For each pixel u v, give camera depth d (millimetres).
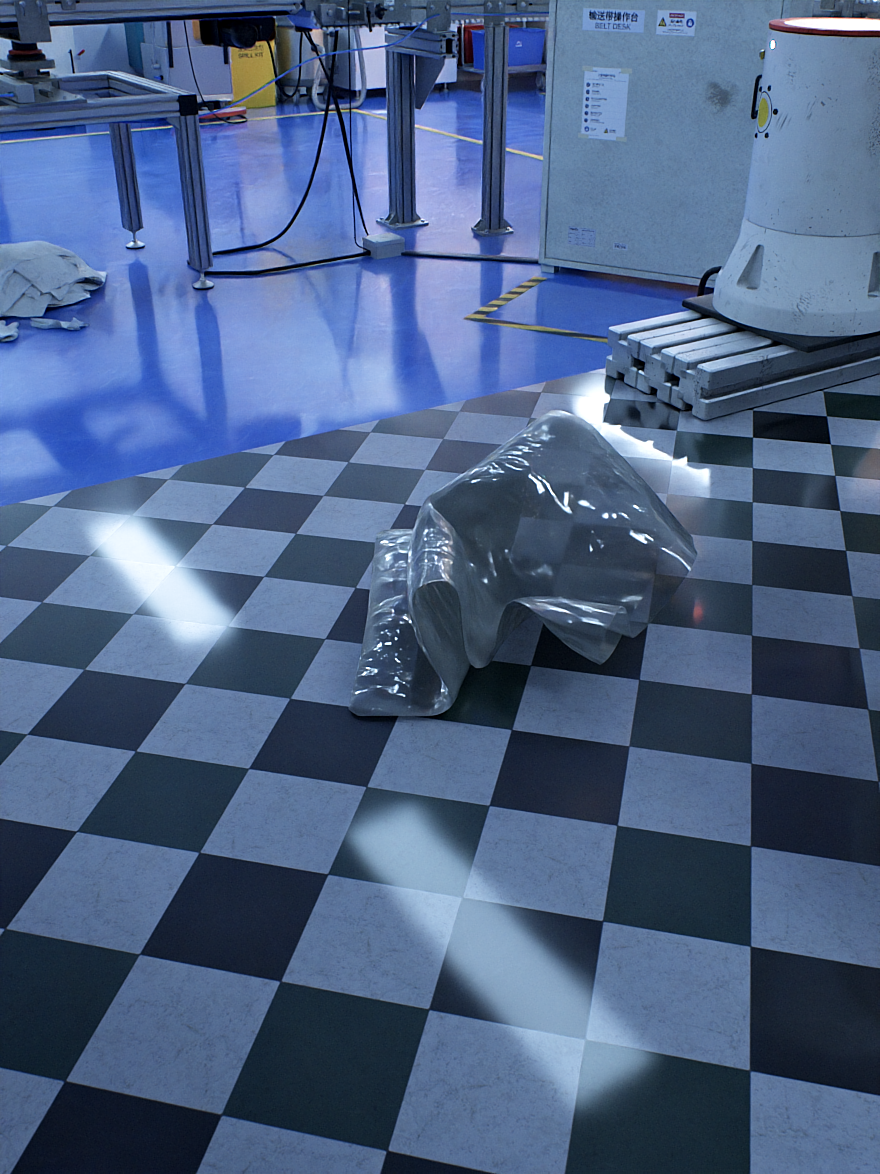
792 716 551
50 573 667
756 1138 362
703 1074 382
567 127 3766
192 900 448
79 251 4267
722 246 3704
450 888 454
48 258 3721
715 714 552
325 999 407
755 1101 373
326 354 3293
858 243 877
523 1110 370
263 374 3150
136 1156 356
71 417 2881
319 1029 397
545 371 3177
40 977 415
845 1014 403
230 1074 381
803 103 839
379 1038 393
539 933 434
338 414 2903
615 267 3905
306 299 3754
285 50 7317
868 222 872
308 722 546
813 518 730
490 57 4202
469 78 8528
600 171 3780
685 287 3886
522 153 5991
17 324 3489
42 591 650
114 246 4332
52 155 5911
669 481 777
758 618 627
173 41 6622
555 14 3625
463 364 3224
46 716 549
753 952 426
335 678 577
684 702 561
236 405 2954
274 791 503
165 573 668
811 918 441
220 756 524
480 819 488
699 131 3579
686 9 3440
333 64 4176
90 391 3036
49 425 2836
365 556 686
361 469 792
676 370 878
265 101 7338
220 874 460
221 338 3412
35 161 5770
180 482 773
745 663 590
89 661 589
